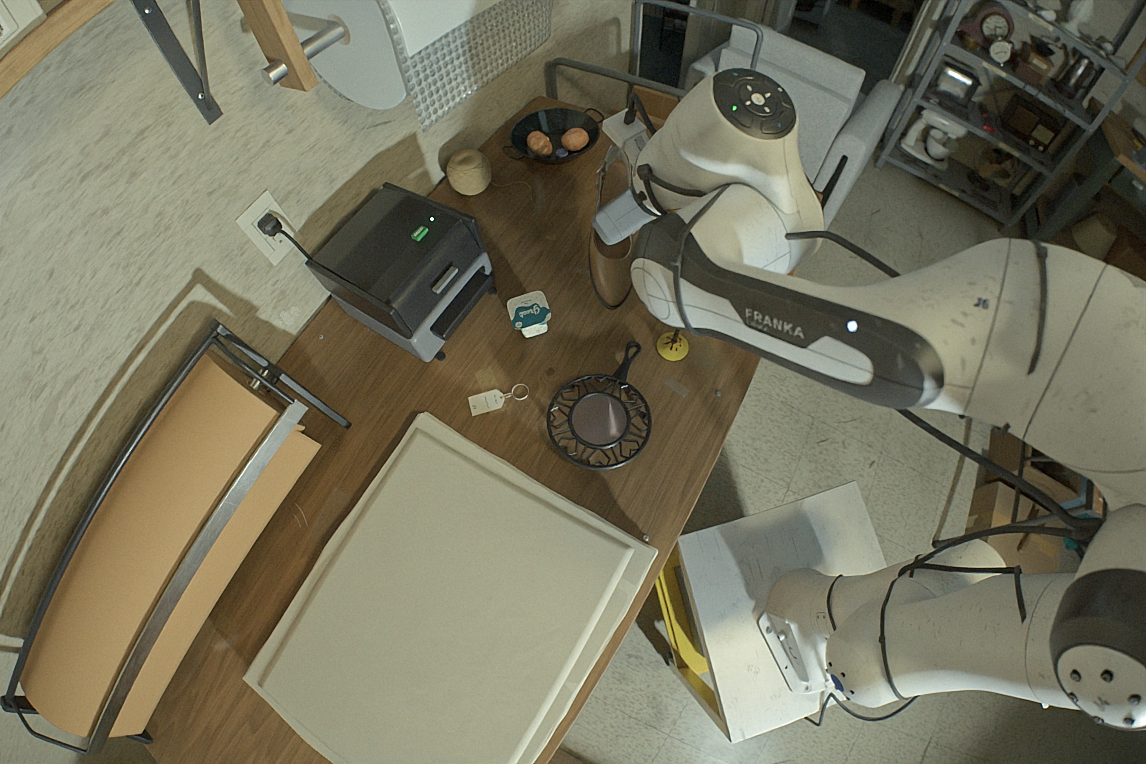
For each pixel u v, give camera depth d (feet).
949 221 6.731
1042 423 0.537
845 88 4.637
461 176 2.782
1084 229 5.484
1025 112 5.115
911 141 6.994
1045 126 5.030
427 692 1.587
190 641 1.594
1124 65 3.223
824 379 0.851
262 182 1.876
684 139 1.092
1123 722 0.300
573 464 2.132
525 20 2.916
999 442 4.711
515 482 1.998
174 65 1.187
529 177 3.024
